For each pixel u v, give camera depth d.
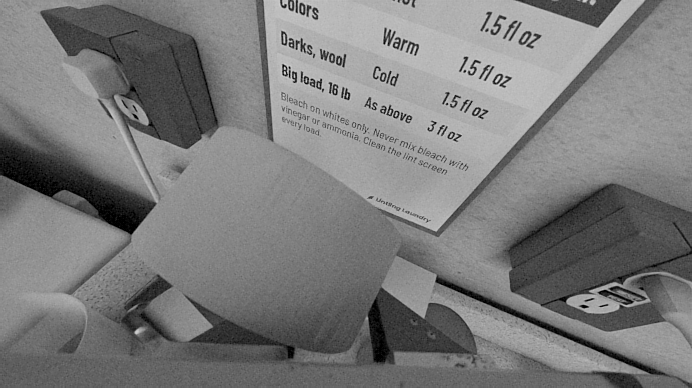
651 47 0.135
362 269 0.066
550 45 0.137
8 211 0.422
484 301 0.381
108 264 0.358
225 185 0.058
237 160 0.061
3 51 0.345
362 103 0.200
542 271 0.219
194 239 0.054
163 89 0.215
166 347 0.059
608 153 0.179
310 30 0.174
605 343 0.350
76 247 0.409
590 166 0.189
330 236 0.060
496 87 0.160
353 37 0.168
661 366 0.343
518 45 0.142
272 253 0.054
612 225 0.174
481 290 0.362
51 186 0.772
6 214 0.419
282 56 0.195
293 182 0.058
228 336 0.066
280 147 0.061
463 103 0.174
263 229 0.055
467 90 0.168
